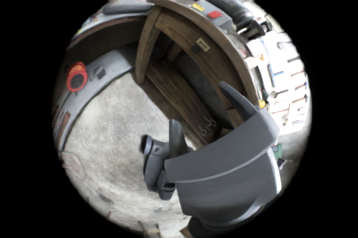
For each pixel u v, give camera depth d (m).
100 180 0.239
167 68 0.838
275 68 0.219
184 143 0.098
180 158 0.054
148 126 0.788
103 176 0.300
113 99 0.606
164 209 0.485
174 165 0.054
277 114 0.407
